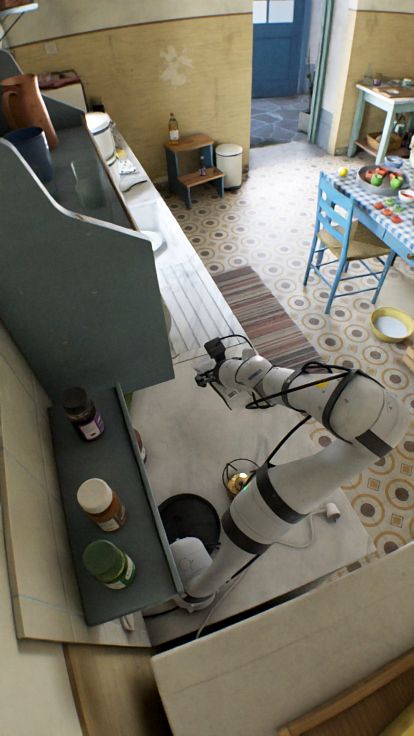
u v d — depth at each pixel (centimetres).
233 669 37.9
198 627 86.3
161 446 115.6
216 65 311.0
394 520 179.8
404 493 187.6
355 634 39.2
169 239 198.8
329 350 246.1
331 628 39.7
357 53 337.5
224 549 60.1
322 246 273.1
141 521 53.9
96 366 69.0
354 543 96.2
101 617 46.4
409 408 217.3
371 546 95.5
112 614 46.6
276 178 388.0
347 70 348.3
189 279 164.4
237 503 60.1
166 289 160.4
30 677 28.9
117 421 64.0
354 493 189.2
